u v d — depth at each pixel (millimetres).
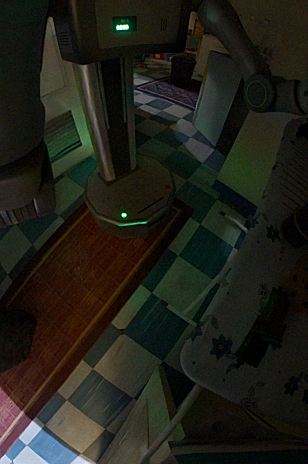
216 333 150
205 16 243
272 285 173
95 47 243
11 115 58
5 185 87
